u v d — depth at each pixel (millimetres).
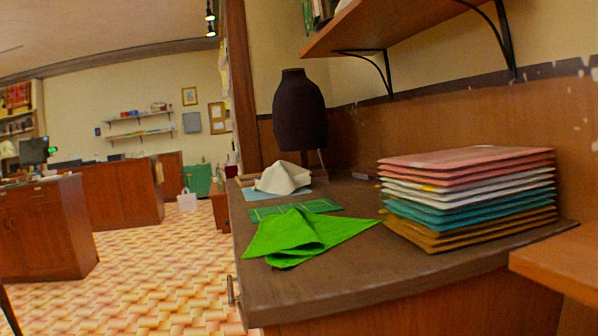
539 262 276
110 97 5757
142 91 5891
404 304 408
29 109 5197
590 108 413
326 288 383
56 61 5005
